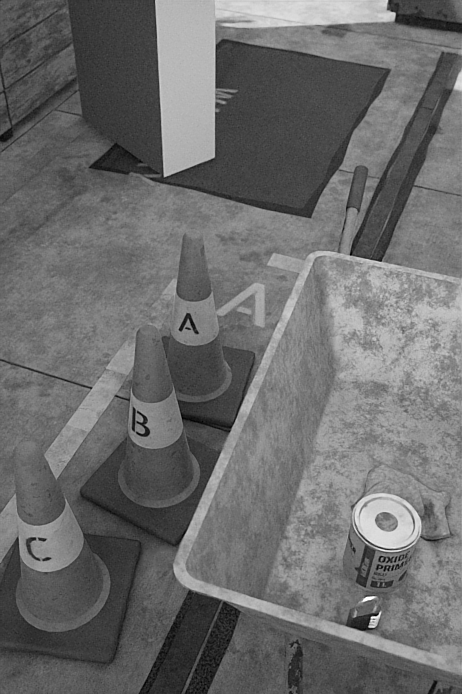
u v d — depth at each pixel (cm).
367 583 124.3
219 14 410.7
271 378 131.3
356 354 160.1
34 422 198.3
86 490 179.6
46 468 132.0
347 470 144.0
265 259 251.5
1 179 284.4
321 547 131.6
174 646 155.1
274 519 130.0
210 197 278.3
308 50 377.7
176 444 169.7
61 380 209.5
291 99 337.6
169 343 198.1
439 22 398.5
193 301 183.7
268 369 130.3
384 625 121.4
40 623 154.9
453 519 136.4
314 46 381.5
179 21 252.7
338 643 111.5
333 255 154.4
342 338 159.7
